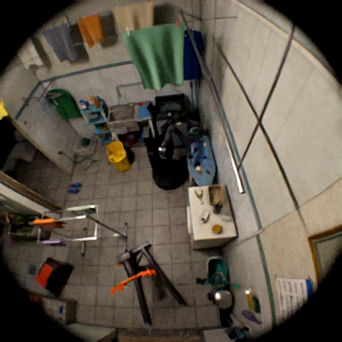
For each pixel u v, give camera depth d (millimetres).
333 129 495
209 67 2181
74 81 2866
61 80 2817
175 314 2158
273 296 967
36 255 2755
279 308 871
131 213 3017
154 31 1161
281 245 894
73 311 2190
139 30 1151
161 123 3026
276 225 946
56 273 2189
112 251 2705
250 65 1043
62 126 3436
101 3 1899
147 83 1550
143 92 3181
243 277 1574
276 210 934
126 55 2577
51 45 1977
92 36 1997
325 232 543
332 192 527
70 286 2455
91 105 3185
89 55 2516
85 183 3458
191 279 2381
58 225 1851
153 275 2462
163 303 2248
